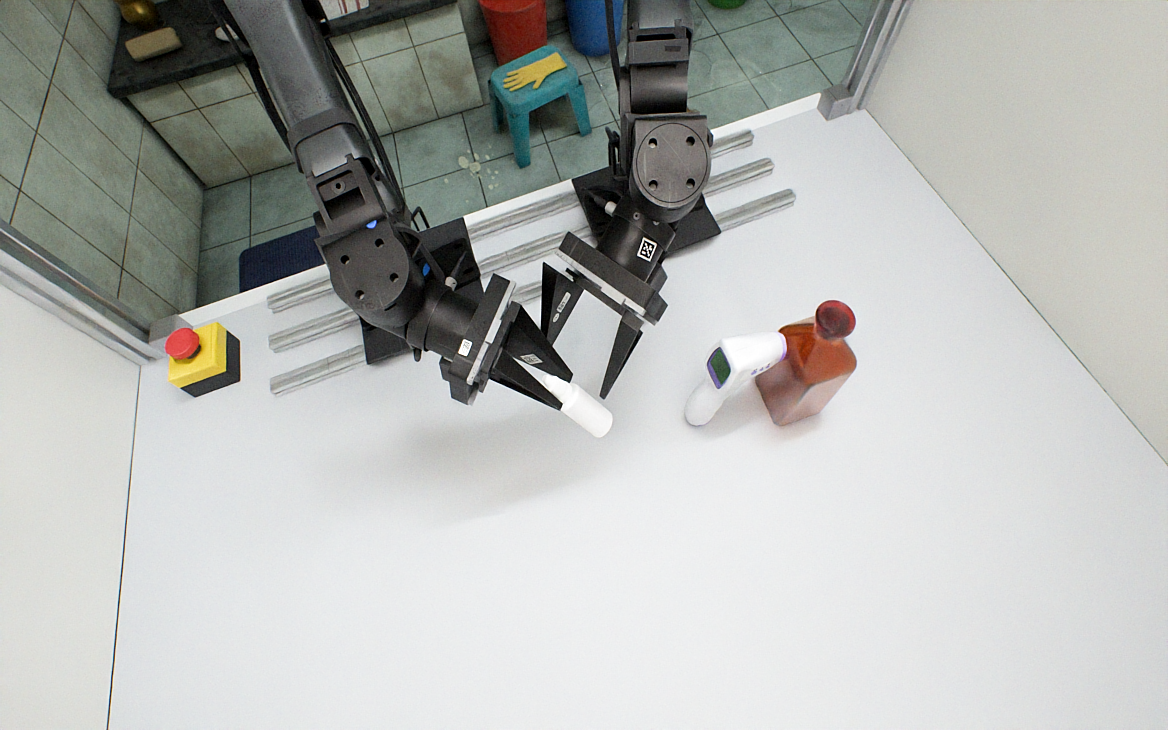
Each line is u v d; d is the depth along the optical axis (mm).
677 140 387
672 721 549
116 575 647
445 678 580
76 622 582
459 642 595
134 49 1695
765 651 571
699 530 631
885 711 540
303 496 683
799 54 2218
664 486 657
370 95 2019
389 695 576
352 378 756
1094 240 634
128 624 627
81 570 606
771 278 784
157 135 1895
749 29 2315
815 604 588
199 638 615
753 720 544
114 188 1605
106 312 705
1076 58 597
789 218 831
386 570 635
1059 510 614
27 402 602
